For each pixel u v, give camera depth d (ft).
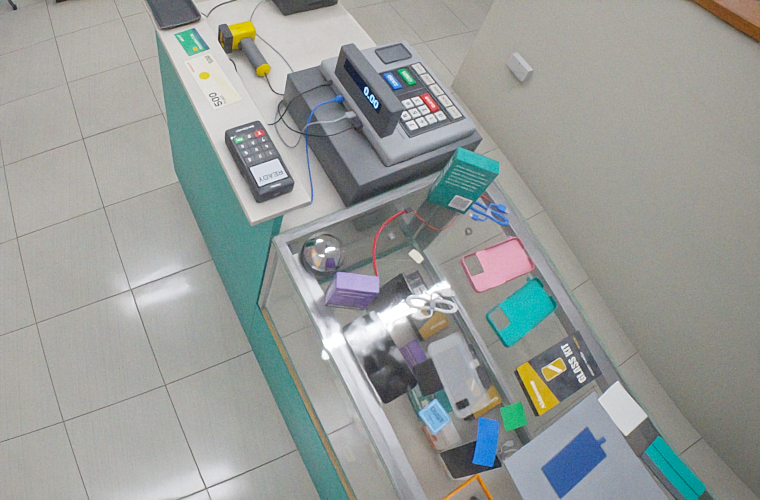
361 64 3.072
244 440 5.204
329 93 3.454
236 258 4.469
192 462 5.056
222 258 5.262
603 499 2.235
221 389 5.496
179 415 5.322
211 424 5.285
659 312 5.275
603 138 5.457
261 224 3.195
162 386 5.487
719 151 4.149
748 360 4.461
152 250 6.364
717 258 4.448
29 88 7.761
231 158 3.000
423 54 8.521
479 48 7.124
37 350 5.613
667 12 4.195
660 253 5.075
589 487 2.268
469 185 2.924
